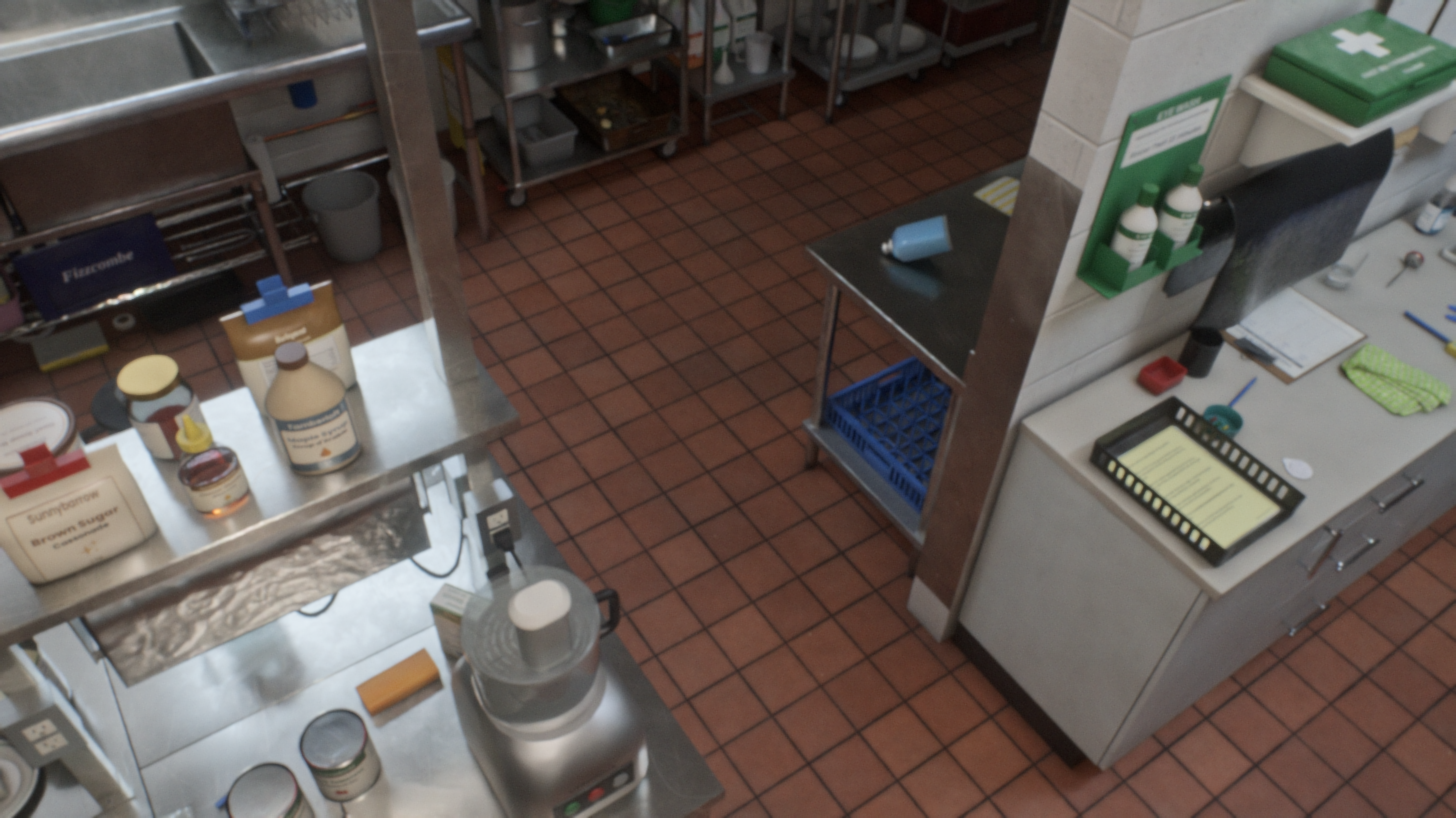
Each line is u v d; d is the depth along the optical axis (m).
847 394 3.322
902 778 2.771
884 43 5.025
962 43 5.184
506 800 1.661
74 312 3.536
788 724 2.862
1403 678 3.035
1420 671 3.053
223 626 1.532
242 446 1.515
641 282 4.106
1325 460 2.365
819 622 3.086
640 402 3.665
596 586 3.141
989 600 2.814
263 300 1.456
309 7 3.501
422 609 2.009
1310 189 2.329
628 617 3.072
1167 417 2.429
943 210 3.027
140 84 3.605
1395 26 2.079
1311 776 2.819
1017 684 2.860
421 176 1.363
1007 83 5.269
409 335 1.687
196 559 1.399
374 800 1.755
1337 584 2.980
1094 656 2.535
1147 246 2.088
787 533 3.303
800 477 3.462
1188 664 2.462
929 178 4.671
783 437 3.580
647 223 4.366
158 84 3.637
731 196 4.519
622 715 1.683
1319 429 2.430
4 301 3.422
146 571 1.365
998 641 2.853
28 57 3.371
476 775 1.791
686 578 3.173
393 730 1.841
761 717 2.873
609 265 4.170
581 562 3.198
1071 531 2.431
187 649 1.519
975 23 5.154
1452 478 2.988
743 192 4.543
